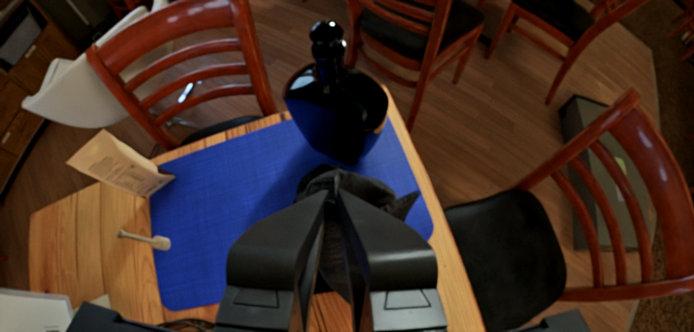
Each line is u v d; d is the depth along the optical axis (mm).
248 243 74
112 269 370
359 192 199
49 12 1260
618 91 1343
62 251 382
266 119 456
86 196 423
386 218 98
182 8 501
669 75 1417
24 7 1021
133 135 1371
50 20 1104
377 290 70
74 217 408
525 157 1204
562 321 57
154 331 56
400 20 763
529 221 638
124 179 326
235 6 498
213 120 1363
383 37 908
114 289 357
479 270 605
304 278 105
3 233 1171
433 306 65
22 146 1292
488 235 634
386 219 97
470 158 1217
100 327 50
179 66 1540
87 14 1589
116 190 424
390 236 83
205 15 522
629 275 932
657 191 341
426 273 70
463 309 334
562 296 566
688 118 1246
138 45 523
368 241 80
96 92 627
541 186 1147
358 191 195
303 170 418
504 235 631
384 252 73
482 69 1407
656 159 335
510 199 666
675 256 286
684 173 1086
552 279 577
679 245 282
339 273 205
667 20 1787
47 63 1239
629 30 1612
